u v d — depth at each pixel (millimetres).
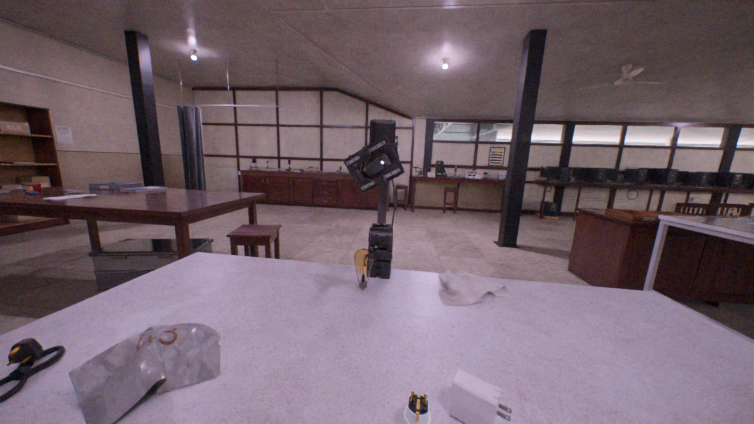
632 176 5923
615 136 8973
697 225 1808
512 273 2897
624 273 2332
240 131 7080
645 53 3646
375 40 3694
